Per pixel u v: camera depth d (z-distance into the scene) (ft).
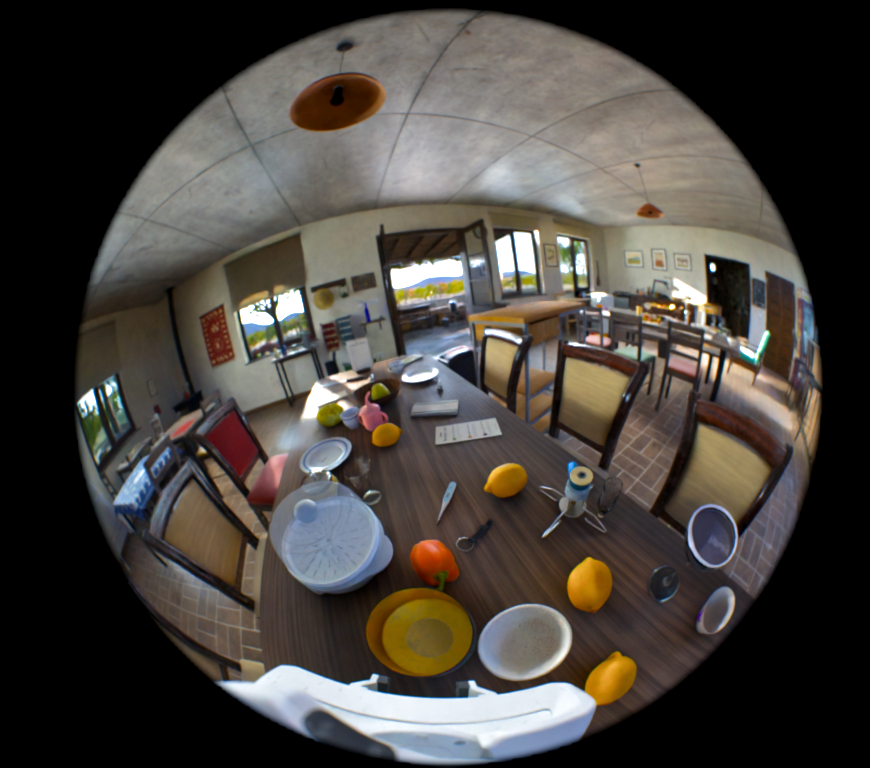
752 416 3.096
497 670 0.437
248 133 1.392
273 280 9.183
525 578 1.010
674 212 6.872
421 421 2.854
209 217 3.507
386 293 11.862
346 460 2.303
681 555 0.667
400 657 0.602
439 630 0.779
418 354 5.771
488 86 2.039
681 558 0.649
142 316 4.149
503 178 7.924
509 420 2.580
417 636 0.746
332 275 10.471
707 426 1.183
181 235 2.997
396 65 1.139
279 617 0.697
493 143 4.923
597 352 2.723
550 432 3.609
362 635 0.728
